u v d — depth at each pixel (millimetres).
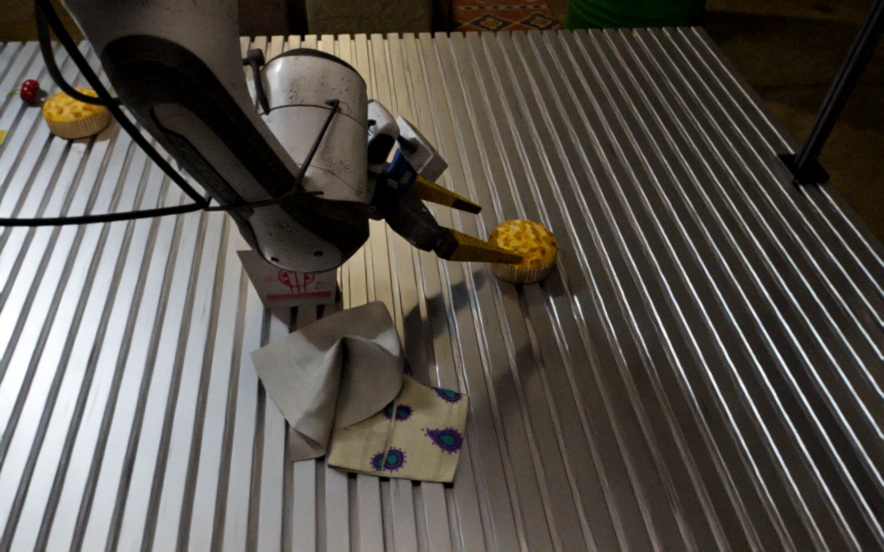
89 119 1012
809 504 662
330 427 682
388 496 662
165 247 870
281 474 660
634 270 882
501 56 1252
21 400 714
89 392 715
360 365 711
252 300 814
